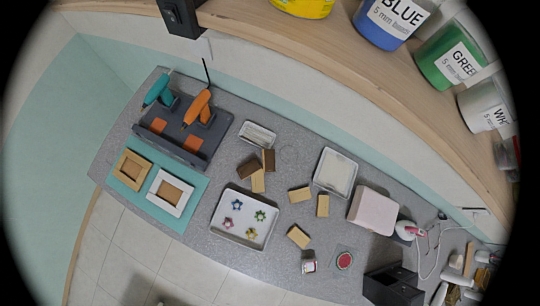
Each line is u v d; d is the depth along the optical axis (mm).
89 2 126
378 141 466
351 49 128
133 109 567
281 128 602
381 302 385
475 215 396
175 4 109
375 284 433
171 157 542
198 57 487
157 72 612
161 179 509
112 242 1189
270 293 1242
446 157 132
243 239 504
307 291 482
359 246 532
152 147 541
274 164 549
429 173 441
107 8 136
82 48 622
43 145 617
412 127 133
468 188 356
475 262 553
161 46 490
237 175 551
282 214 536
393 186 598
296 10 123
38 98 493
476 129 121
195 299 1168
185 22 128
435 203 585
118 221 1242
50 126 631
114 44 569
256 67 434
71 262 1013
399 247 542
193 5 115
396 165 522
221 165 553
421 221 577
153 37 452
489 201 126
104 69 855
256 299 1219
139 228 1255
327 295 483
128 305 1062
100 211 1235
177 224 495
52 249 789
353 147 577
